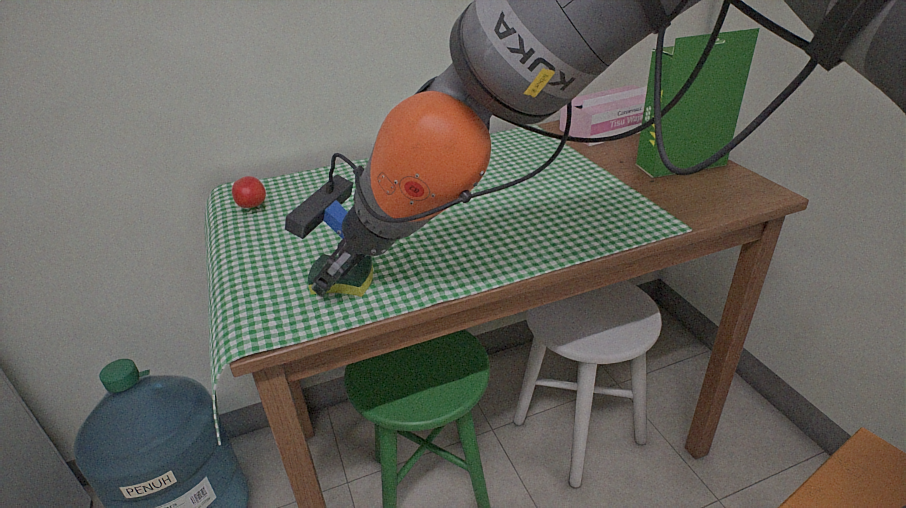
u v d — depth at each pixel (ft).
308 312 2.662
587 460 4.729
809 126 4.112
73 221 3.658
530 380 4.690
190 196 3.855
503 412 5.187
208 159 3.775
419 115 1.930
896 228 3.714
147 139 3.574
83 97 3.330
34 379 4.106
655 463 4.675
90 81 3.302
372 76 3.902
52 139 3.380
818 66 3.938
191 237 4.004
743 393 5.239
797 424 4.899
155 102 3.484
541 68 1.636
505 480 4.610
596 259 2.925
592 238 3.073
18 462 3.680
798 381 4.774
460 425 3.774
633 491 4.477
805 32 3.965
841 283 4.180
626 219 3.220
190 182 3.808
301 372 2.671
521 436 4.959
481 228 3.212
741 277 3.709
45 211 3.566
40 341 3.980
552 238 3.092
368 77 3.895
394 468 3.836
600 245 3.013
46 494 3.922
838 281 4.199
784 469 4.575
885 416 4.113
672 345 5.799
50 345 4.022
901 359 3.898
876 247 3.869
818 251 4.294
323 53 3.705
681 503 4.375
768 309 4.886
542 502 4.435
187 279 4.154
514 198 3.484
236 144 3.794
